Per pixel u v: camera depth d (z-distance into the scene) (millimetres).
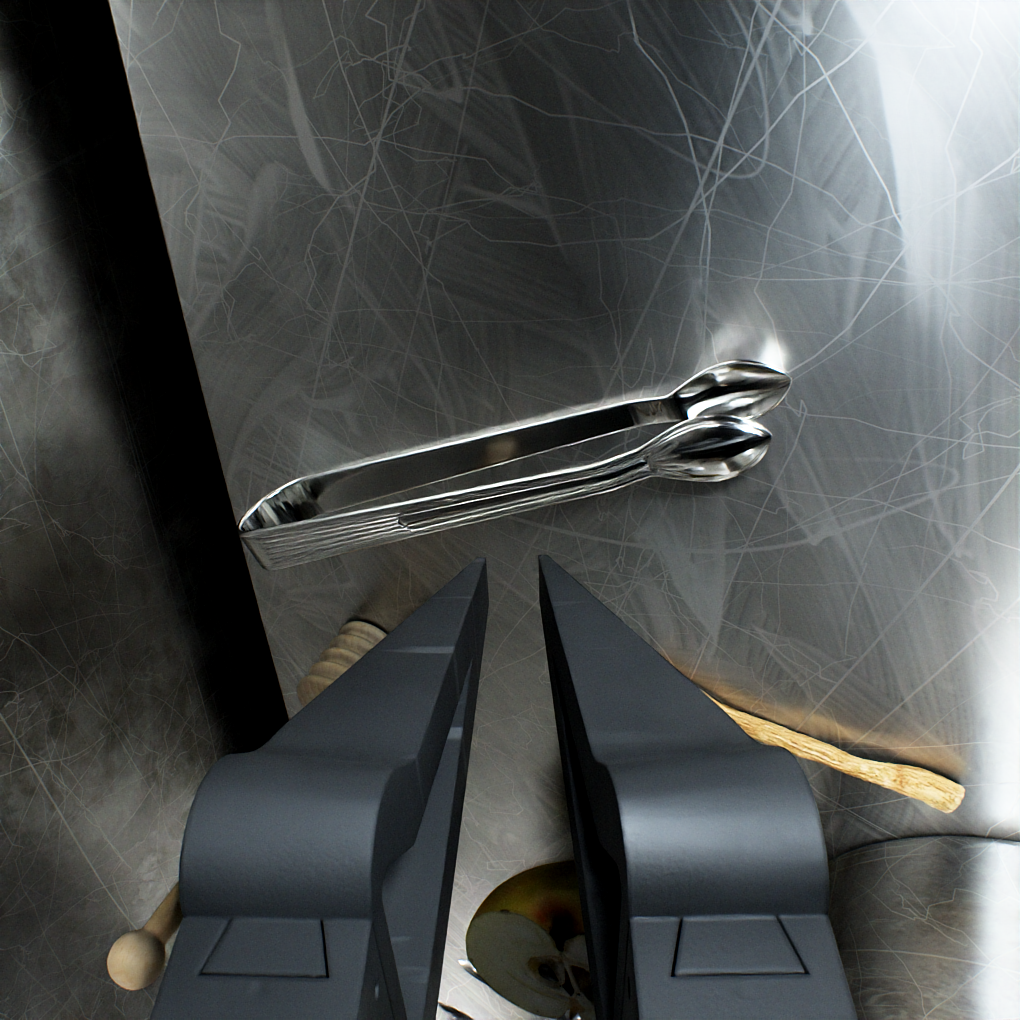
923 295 149
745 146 147
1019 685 186
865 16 129
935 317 150
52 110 199
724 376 171
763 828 87
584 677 121
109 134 216
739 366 168
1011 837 212
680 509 196
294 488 241
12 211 196
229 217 200
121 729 271
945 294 148
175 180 200
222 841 89
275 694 351
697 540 199
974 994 184
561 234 170
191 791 312
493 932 270
